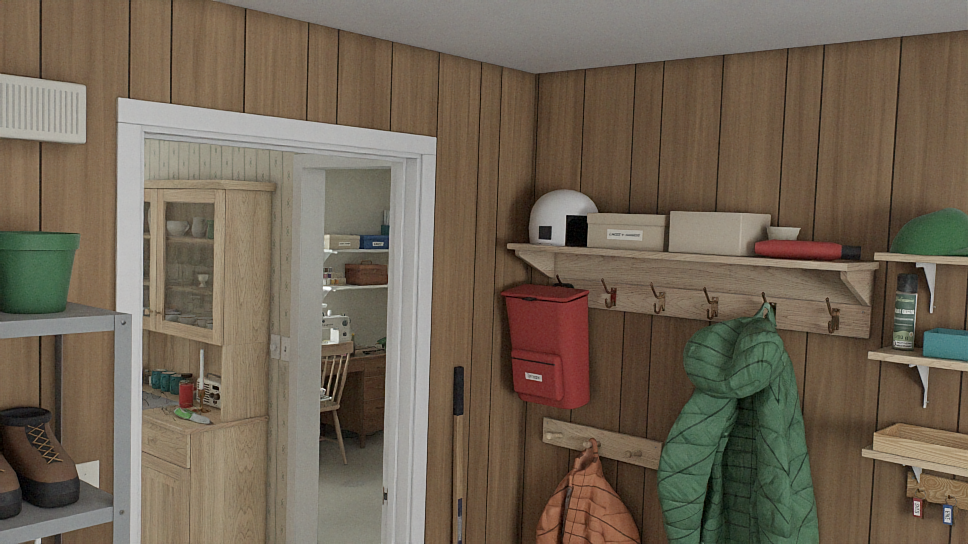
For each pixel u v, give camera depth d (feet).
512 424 10.636
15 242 5.508
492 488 10.443
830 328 8.086
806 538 7.915
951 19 7.114
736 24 7.554
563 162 10.256
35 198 6.408
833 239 8.238
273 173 13.999
